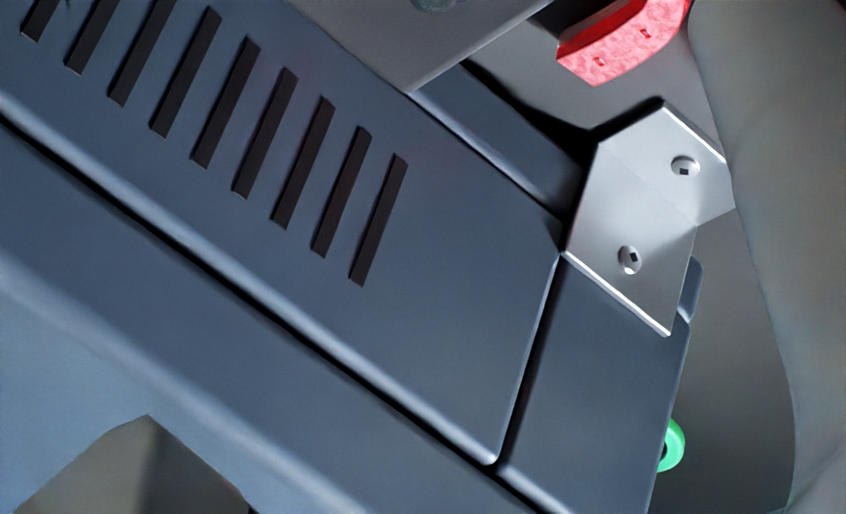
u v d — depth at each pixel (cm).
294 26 50.2
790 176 18.5
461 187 52.0
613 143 55.4
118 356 43.8
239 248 46.6
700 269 56.9
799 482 15.6
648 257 55.2
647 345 54.4
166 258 45.2
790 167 18.6
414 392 48.5
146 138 46.0
